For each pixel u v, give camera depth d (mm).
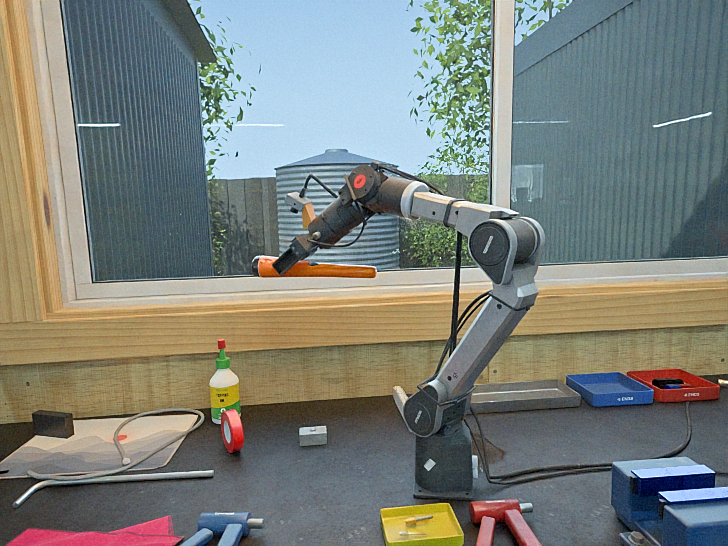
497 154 1147
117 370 1070
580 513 695
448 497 731
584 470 798
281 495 754
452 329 769
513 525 641
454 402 712
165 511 724
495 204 1168
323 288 1176
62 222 1064
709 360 1232
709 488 599
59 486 800
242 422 1012
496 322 639
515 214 649
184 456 881
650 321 1178
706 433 922
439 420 712
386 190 744
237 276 1146
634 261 1227
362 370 1133
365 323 1099
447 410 731
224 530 656
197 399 1099
